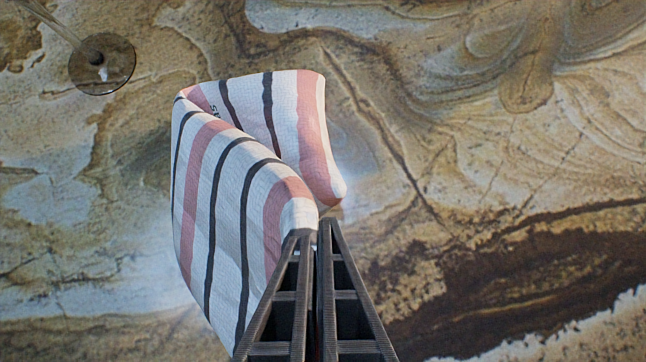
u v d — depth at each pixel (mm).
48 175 269
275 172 124
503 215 252
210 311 186
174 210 213
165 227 258
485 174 258
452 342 237
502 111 268
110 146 272
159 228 258
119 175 267
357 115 271
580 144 261
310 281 72
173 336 243
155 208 261
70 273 254
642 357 231
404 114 270
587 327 236
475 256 247
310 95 233
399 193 258
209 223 175
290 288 80
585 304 238
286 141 209
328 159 203
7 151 274
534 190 255
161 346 242
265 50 284
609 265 243
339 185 192
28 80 286
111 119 277
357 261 249
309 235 87
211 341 242
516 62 275
